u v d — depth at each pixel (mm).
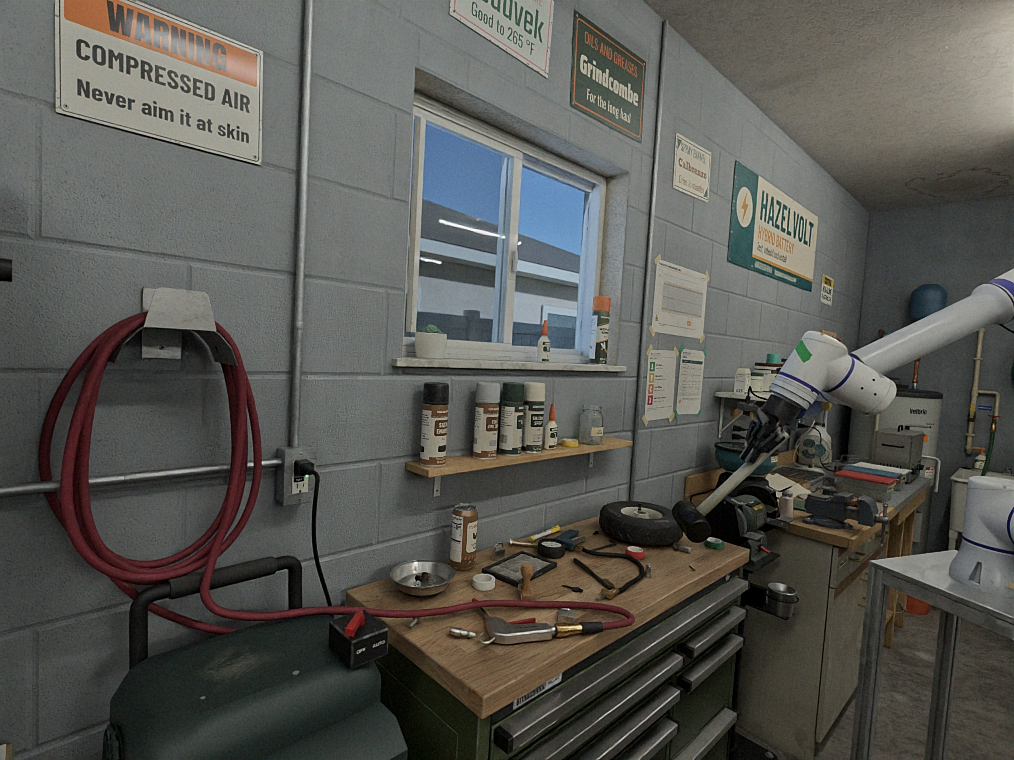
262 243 1029
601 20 1683
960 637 3032
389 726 786
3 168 772
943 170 3202
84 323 850
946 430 3787
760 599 1878
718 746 1581
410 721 1003
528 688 924
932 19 1846
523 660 955
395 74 1197
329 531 1175
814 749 1990
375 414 1232
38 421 822
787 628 2043
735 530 1768
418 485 1333
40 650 845
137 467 916
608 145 1761
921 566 1550
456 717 905
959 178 3316
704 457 2449
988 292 1334
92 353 845
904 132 2725
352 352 1179
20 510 815
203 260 962
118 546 906
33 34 782
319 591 1170
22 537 819
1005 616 1266
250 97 989
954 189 3517
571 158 1759
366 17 1139
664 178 2017
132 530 918
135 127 873
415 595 1169
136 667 790
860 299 4128
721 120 2299
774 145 2726
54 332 826
